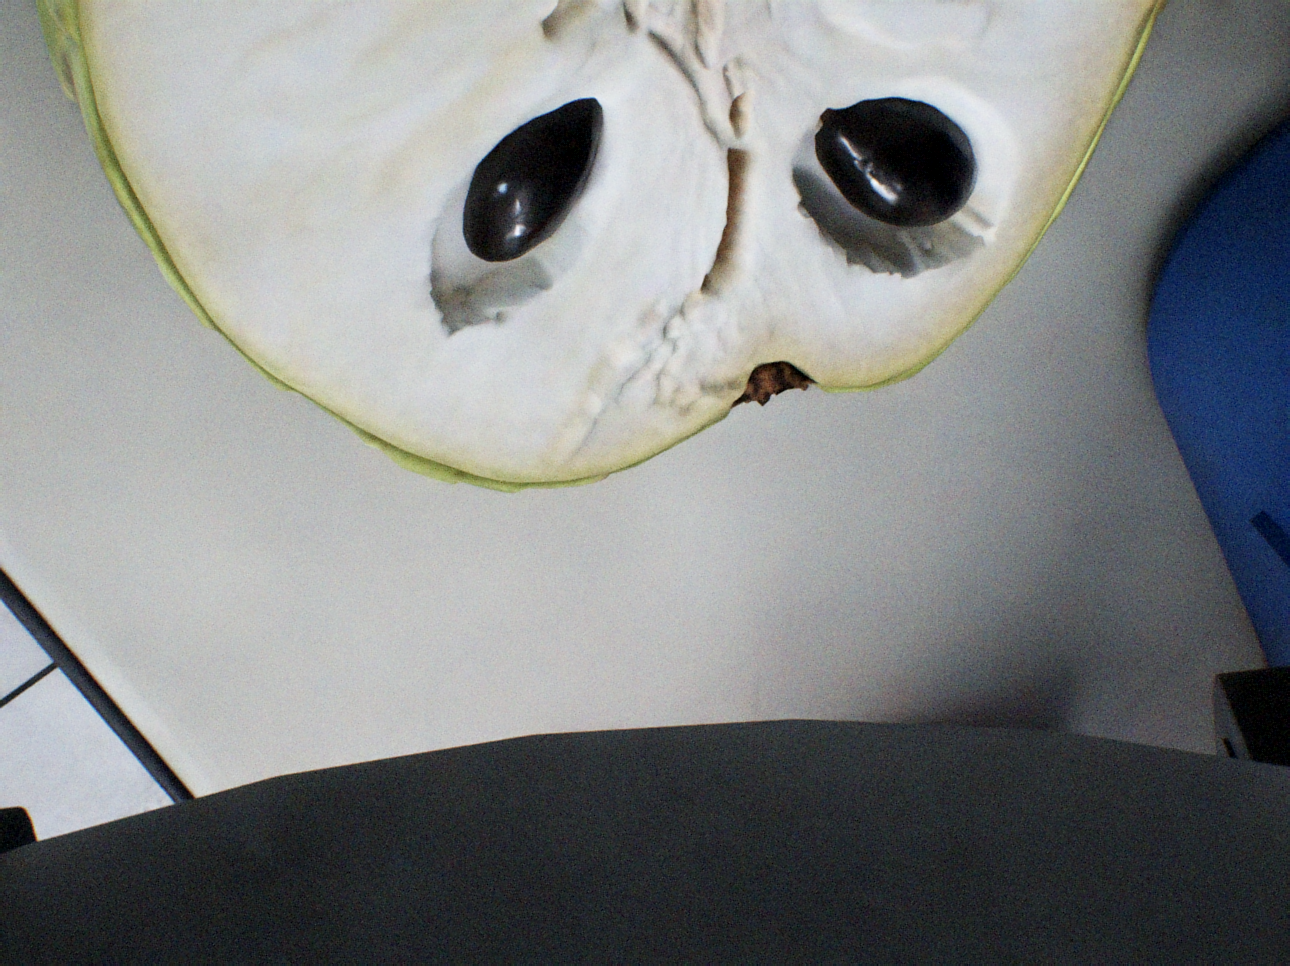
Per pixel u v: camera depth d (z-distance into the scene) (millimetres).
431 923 60
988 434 376
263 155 243
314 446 326
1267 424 350
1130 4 279
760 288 276
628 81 256
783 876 61
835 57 265
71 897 65
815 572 375
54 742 1563
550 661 361
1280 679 100
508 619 354
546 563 352
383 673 349
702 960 58
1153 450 393
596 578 357
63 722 1559
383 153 248
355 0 239
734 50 259
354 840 65
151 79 234
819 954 58
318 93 242
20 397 304
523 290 265
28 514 313
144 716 335
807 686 385
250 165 243
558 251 265
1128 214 367
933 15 267
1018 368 372
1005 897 60
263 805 68
